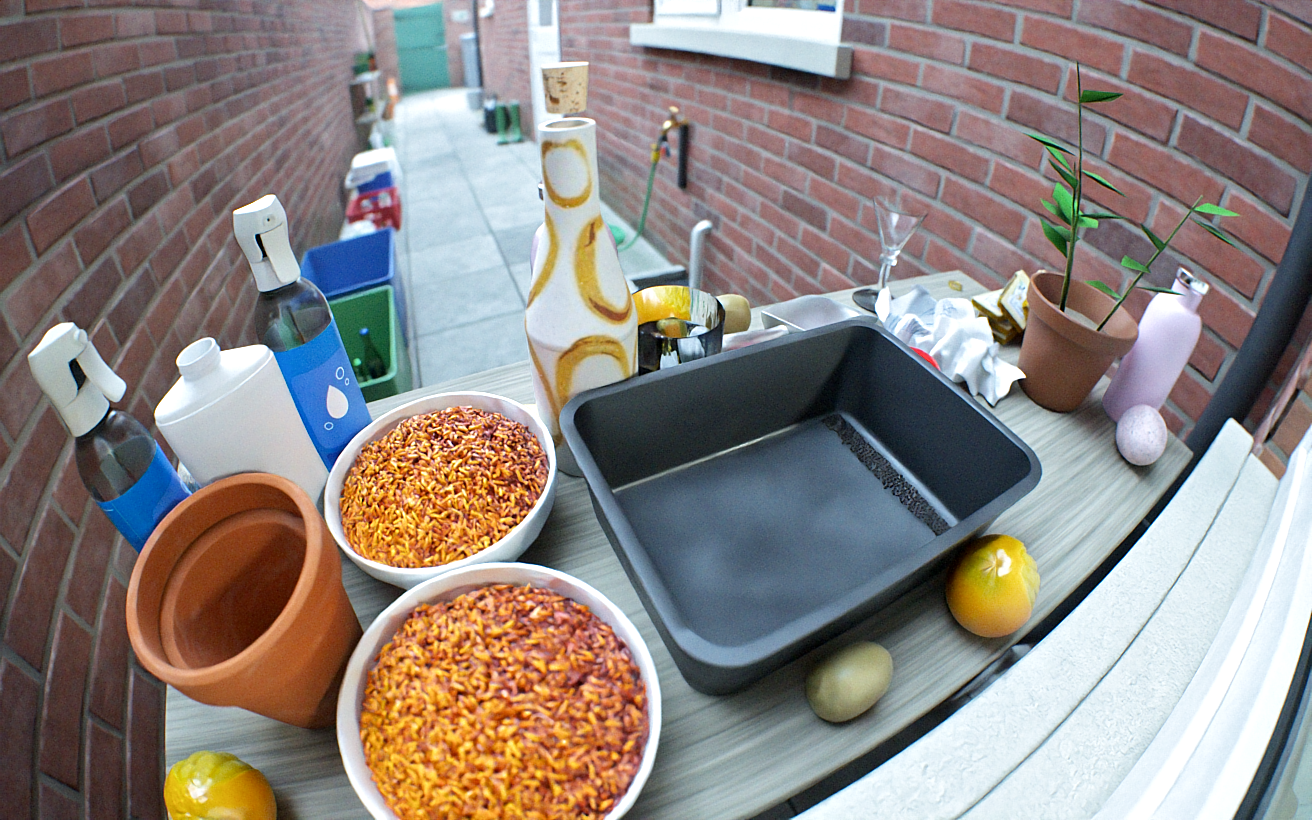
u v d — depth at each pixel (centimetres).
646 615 32.9
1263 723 10.0
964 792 20.4
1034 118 71.8
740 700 28.6
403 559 29.8
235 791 17.4
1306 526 17.8
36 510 33.9
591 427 35.6
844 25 103.1
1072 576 33.5
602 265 31.9
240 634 25.4
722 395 39.6
